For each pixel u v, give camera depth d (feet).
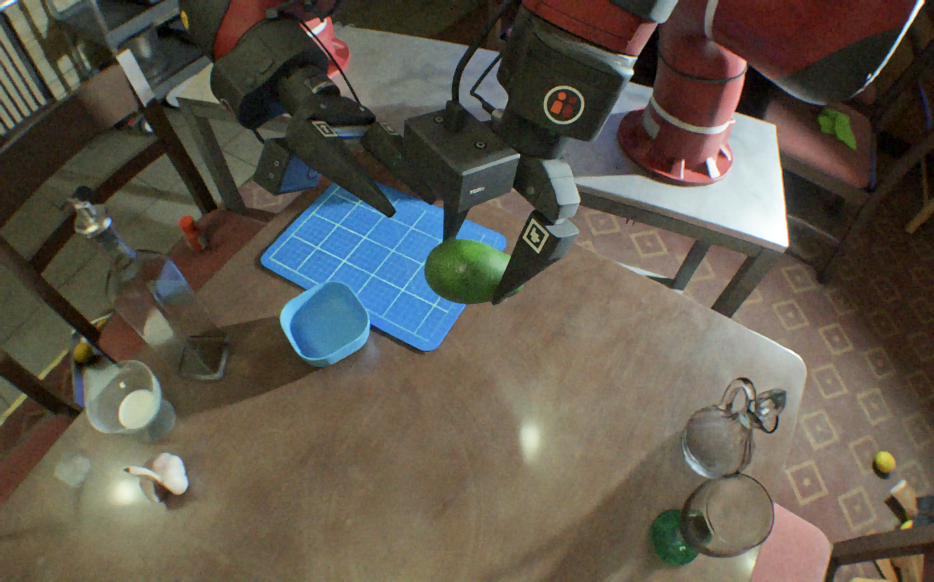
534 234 1.180
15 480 2.457
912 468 4.122
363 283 2.256
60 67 6.049
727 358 2.111
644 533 1.703
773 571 2.382
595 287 2.298
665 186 2.572
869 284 5.390
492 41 5.478
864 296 5.284
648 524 1.721
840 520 3.876
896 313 5.165
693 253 3.989
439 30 8.087
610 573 1.626
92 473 1.718
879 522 3.846
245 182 5.924
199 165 6.099
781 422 1.946
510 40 1.002
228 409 1.909
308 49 1.383
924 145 3.653
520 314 2.204
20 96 5.839
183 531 1.634
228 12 1.338
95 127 2.785
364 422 1.910
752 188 2.607
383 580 1.595
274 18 1.355
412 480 1.794
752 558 1.644
